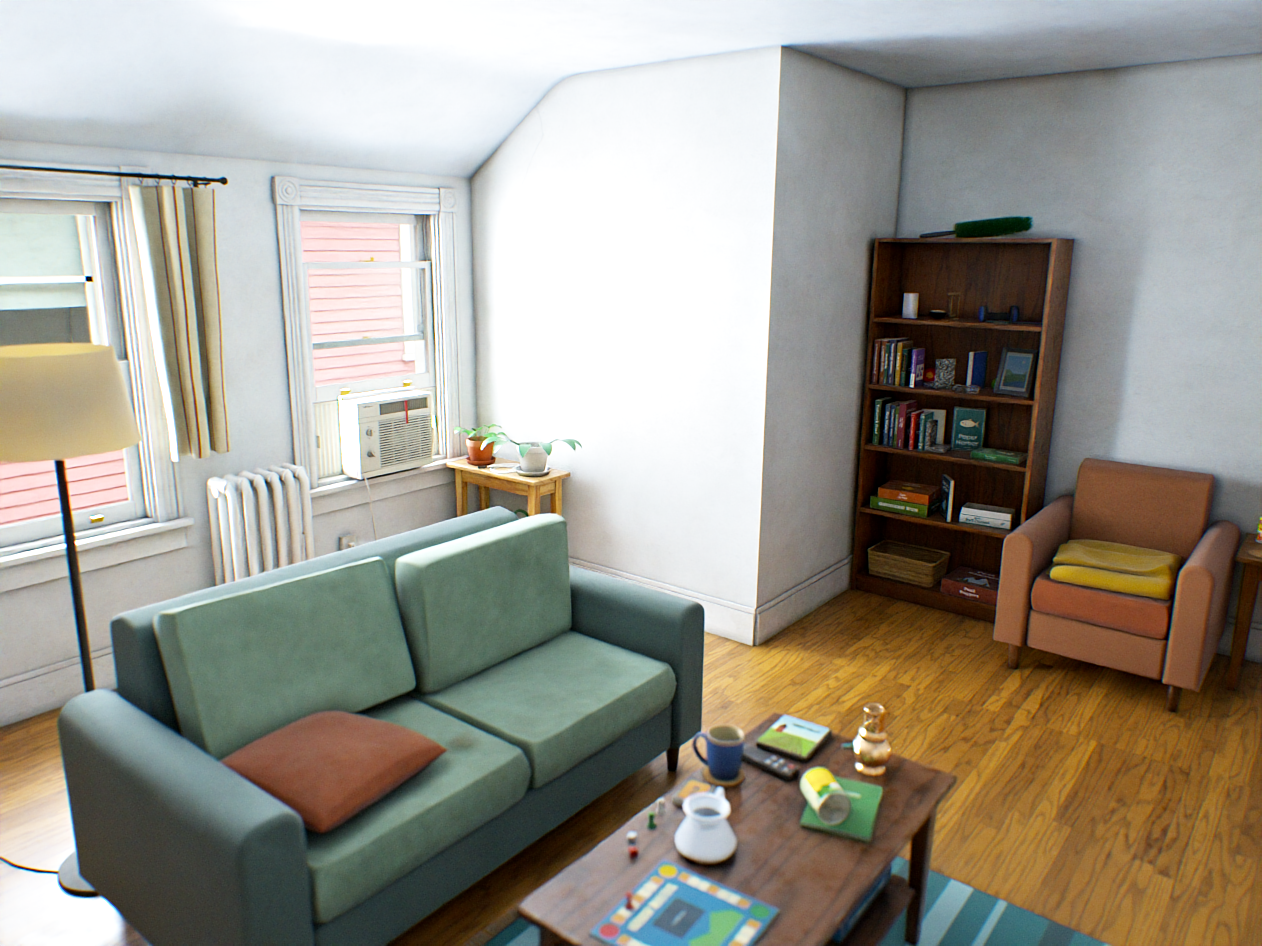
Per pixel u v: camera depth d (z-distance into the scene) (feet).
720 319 12.835
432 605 8.752
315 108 11.993
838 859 6.342
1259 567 11.724
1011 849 8.901
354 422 14.013
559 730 8.289
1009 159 13.912
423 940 7.674
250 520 12.230
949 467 15.207
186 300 11.417
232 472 12.849
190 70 10.436
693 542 13.802
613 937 5.595
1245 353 12.500
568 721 8.436
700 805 6.490
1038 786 9.950
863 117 13.639
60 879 8.301
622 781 9.979
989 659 13.023
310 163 13.041
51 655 11.355
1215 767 10.345
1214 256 12.527
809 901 5.932
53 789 9.747
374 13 10.173
